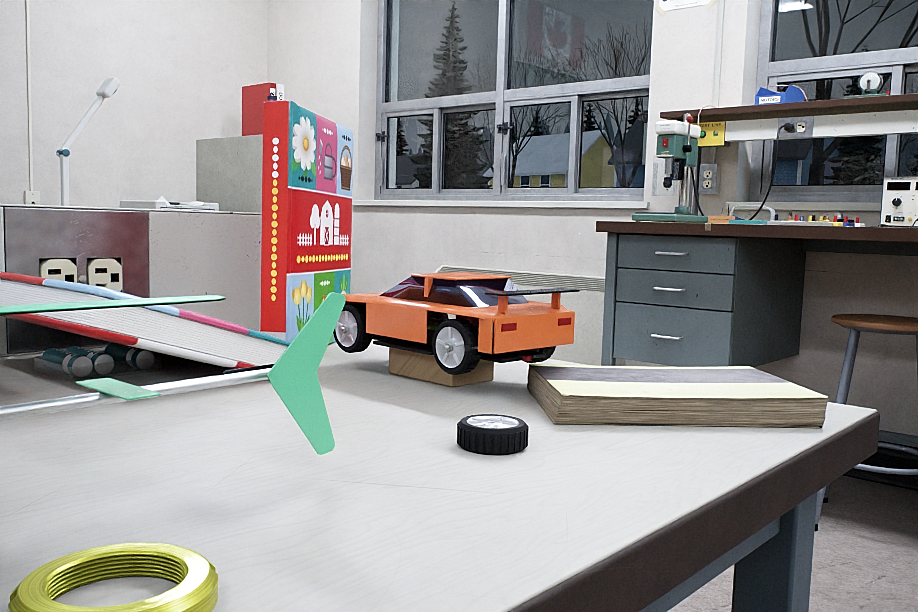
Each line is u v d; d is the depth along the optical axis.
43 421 0.457
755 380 0.547
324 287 0.739
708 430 0.481
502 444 0.414
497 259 4.063
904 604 1.990
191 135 4.827
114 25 4.431
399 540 0.301
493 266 4.082
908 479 2.900
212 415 0.482
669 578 0.329
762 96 2.940
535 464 0.402
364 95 4.675
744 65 3.219
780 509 0.420
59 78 4.242
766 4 3.272
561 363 0.702
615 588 0.297
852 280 2.998
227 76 4.971
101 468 0.376
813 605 1.970
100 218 0.704
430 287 0.582
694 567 0.347
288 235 0.659
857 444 0.516
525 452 0.423
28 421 0.456
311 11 4.871
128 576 0.264
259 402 0.520
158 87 4.648
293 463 0.392
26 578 0.241
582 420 0.484
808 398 0.494
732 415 0.490
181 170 4.798
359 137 4.675
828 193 3.159
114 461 0.387
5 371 0.596
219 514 0.322
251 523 0.314
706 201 3.344
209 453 0.405
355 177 4.702
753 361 2.801
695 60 3.341
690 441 0.455
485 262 4.114
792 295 3.028
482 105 4.287
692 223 2.647
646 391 0.502
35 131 4.177
